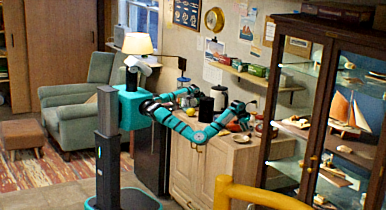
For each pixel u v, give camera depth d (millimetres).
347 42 2189
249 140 3169
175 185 3837
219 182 2281
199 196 3509
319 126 2423
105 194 3235
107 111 3019
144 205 3431
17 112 5734
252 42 3494
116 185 3236
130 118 3033
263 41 3373
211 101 3372
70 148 4474
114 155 3139
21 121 4731
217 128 2898
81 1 5545
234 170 3088
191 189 3599
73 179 4247
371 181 2192
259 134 3210
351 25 2277
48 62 5637
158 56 4792
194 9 4088
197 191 3524
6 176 4247
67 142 4437
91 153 4772
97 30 5759
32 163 4509
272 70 2669
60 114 4298
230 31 3711
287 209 2164
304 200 2594
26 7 5299
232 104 2945
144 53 4300
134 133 4175
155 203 3464
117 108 3042
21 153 4707
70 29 5609
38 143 4495
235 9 3609
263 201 2224
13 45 5383
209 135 2892
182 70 4432
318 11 2422
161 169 3858
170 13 4480
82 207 3814
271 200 2208
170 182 3892
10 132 4451
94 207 3376
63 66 5736
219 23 3768
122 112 3082
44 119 4954
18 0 5273
